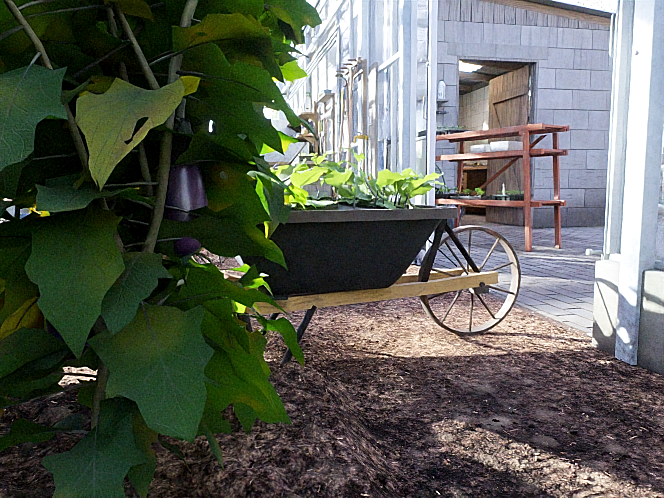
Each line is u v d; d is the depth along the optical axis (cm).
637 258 162.3
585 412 131.4
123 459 60.3
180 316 63.3
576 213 701.1
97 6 62.4
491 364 166.9
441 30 635.2
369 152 452.2
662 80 156.4
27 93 48.7
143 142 72.6
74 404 114.8
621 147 179.2
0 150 45.0
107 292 56.1
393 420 127.8
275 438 100.4
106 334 60.2
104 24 94.9
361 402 138.8
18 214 82.7
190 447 96.4
